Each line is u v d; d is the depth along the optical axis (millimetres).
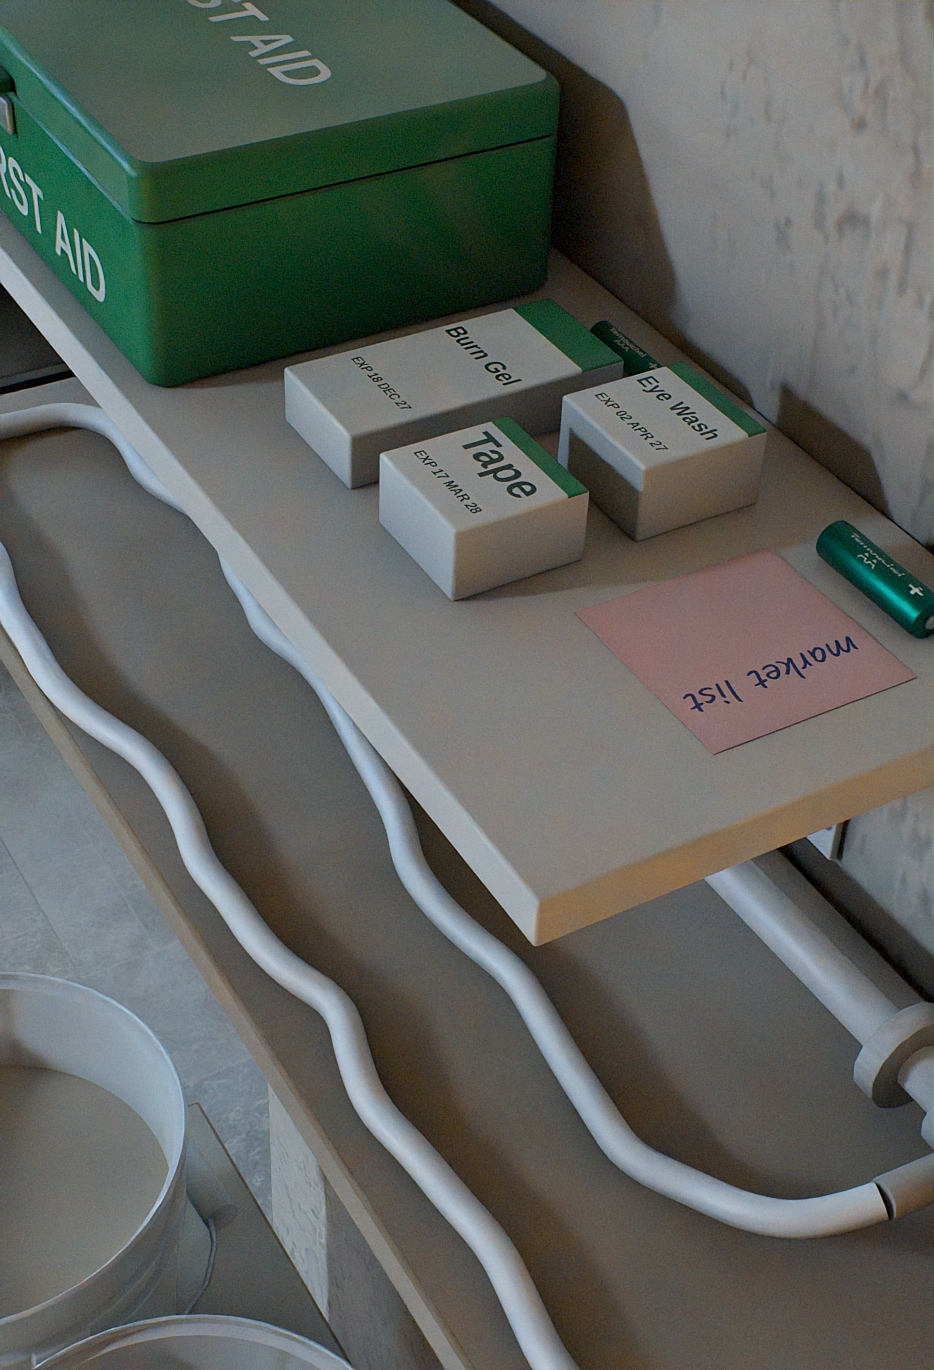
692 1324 651
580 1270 665
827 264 688
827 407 711
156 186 692
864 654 639
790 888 799
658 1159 680
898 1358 645
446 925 766
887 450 690
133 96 730
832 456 717
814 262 694
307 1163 1576
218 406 737
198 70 749
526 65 763
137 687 878
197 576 940
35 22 775
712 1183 670
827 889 805
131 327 737
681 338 778
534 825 576
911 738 610
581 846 570
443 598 655
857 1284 665
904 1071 696
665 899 792
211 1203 1256
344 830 815
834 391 705
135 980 2111
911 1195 650
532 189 774
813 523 694
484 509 645
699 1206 669
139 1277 1134
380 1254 682
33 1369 1048
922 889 749
